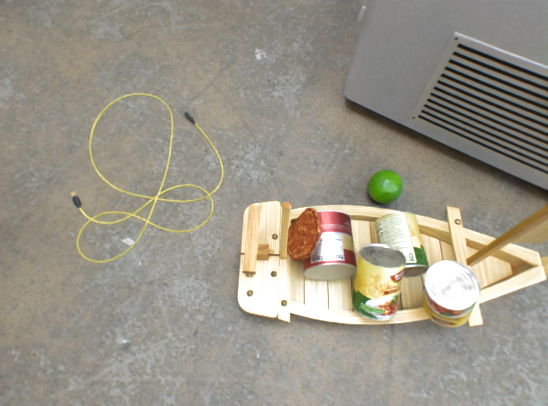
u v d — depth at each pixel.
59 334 0.791
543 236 0.669
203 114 1.024
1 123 0.987
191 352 0.784
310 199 0.933
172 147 0.979
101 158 0.958
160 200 0.917
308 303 0.781
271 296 0.753
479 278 0.807
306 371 0.777
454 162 0.990
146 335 0.794
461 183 0.966
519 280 0.779
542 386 0.787
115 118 1.007
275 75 1.088
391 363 0.790
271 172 0.960
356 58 0.909
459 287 0.675
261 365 0.778
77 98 1.028
